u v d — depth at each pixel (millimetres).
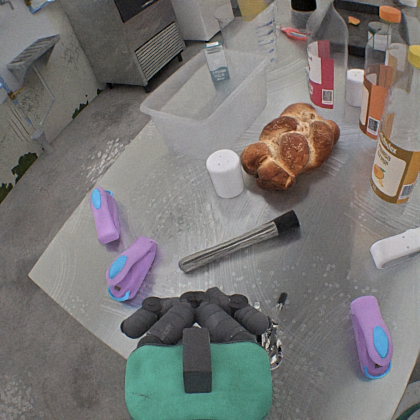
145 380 168
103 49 2096
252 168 561
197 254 507
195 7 2328
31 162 2216
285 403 371
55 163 2140
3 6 1476
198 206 591
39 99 2087
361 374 365
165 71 2489
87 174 1970
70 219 651
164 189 634
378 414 324
